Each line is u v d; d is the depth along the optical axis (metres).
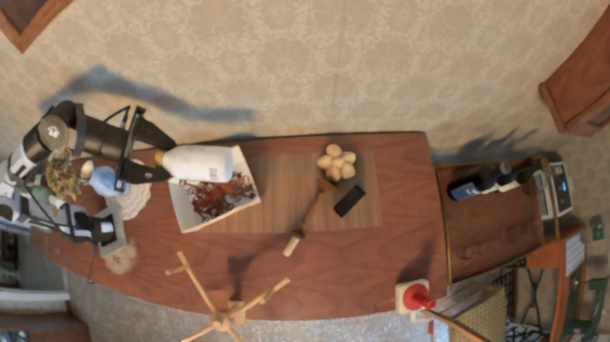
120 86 0.327
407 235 0.499
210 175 0.338
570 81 0.217
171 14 0.219
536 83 0.324
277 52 0.322
